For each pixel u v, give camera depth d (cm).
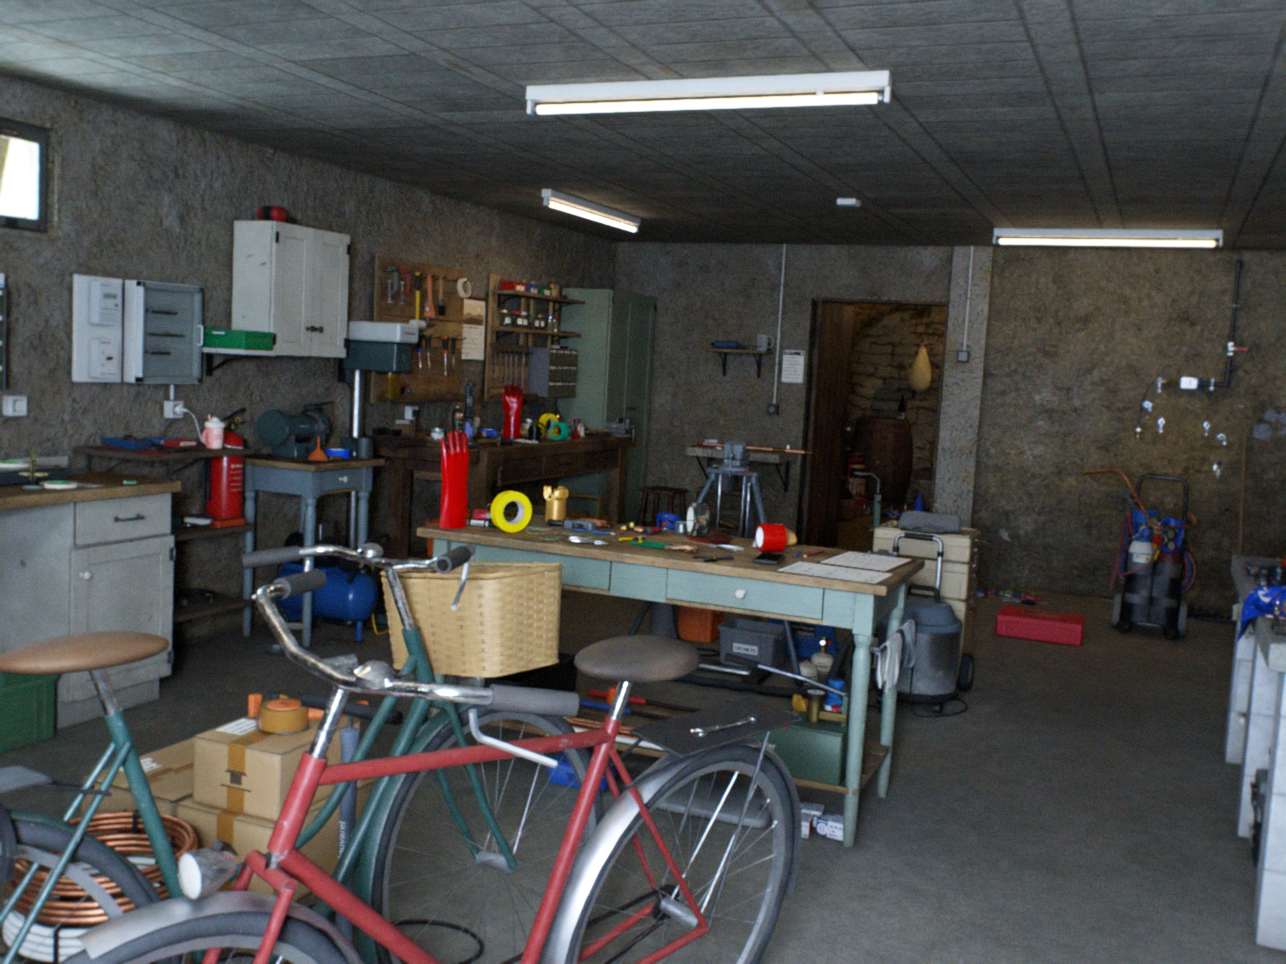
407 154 565.3
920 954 292.8
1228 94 365.6
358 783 291.9
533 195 685.1
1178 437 779.4
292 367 596.2
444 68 388.8
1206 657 639.7
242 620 569.0
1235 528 768.5
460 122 479.0
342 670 158.7
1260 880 311.2
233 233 551.2
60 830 184.7
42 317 462.0
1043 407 811.4
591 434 823.6
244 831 265.9
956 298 824.6
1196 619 745.4
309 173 595.2
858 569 367.3
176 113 493.8
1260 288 755.3
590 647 202.3
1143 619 690.2
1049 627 654.0
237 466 541.7
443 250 709.8
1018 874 343.7
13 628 428.3
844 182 575.7
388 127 498.6
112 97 467.7
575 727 394.9
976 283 818.7
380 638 579.9
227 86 435.3
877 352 1352.5
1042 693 546.3
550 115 455.1
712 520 909.8
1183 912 324.7
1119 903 328.1
